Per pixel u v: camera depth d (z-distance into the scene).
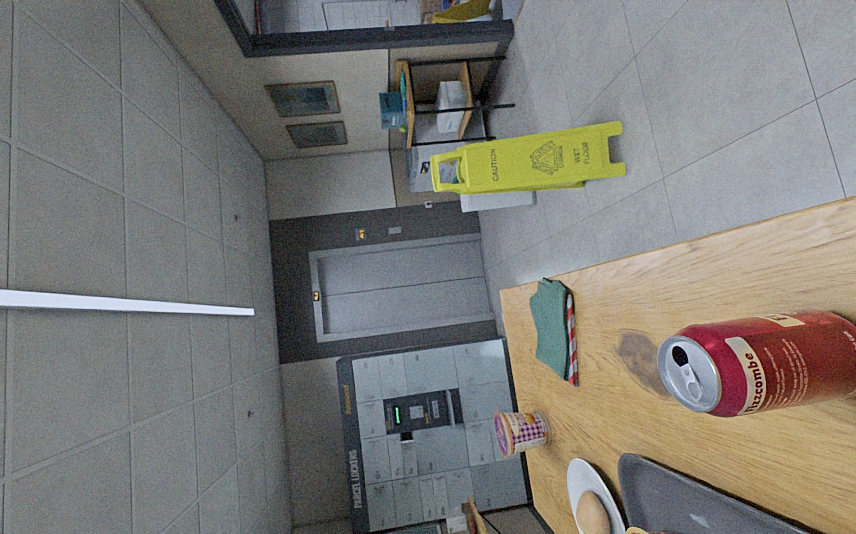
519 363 0.991
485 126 4.027
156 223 2.242
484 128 4.070
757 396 0.240
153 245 2.186
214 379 2.723
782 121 1.152
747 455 0.362
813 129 1.075
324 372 4.320
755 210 1.267
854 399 0.271
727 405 0.247
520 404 1.024
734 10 1.257
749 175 1.273
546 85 2.593
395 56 3.110
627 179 1.885
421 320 4.615
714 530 0.408
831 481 0.293
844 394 0.253
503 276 4.032
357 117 3.952
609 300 0.556
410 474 3.763
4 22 1.422
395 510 3.732
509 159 1.927
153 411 2.008
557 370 0.699
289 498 4.079
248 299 3.581
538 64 2.672
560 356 0.696
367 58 3.090
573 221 2.454
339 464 4.186
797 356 0.244
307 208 4.589
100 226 1.787
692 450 0.430
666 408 0.464
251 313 3.482
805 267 0.293
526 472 3.906
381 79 3.382
